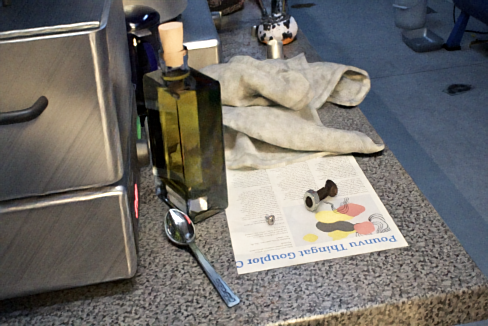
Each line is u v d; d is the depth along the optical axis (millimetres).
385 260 558
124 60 621
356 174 691
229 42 1136
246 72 756
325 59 4116
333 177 689
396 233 590
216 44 923
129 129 613
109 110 483
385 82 3698
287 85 755
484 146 2931
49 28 455
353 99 856
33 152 482
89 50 461
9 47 451
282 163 717
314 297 522
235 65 776
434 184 2672
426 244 574
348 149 723
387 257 561
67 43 457
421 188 2652
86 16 473
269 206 647
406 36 4215
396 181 674
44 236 509
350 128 793
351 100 855
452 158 2855
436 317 523
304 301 518
